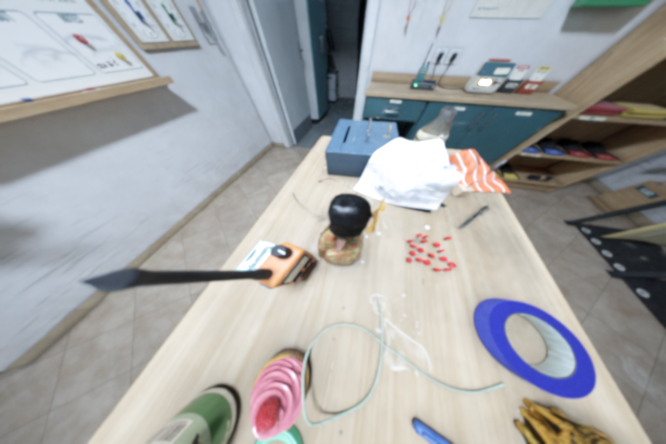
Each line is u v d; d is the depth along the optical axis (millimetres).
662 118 921
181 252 1138
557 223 1371
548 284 244
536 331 205
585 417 160
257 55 1227
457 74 1114
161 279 51
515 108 985
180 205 1215
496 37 927
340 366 181
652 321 912
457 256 272
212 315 211
